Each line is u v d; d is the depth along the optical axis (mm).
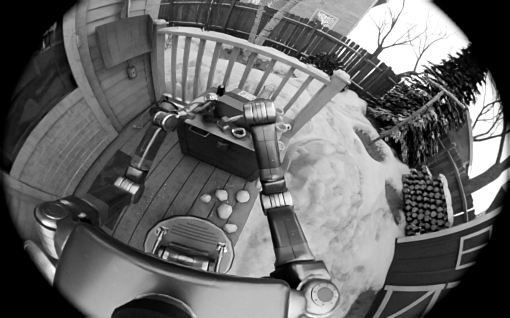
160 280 80
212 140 822
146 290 62
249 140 788
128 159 947
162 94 1216
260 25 2695
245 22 2671
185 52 760
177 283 85
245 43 640
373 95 3427
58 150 398
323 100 814
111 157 892
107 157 879
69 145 492
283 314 76
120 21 275
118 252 82
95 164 803
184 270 104
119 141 986
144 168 399
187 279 93
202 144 902
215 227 727
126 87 821
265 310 79
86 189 675
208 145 889
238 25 2805
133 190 352
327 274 173
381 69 2596
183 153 1153
